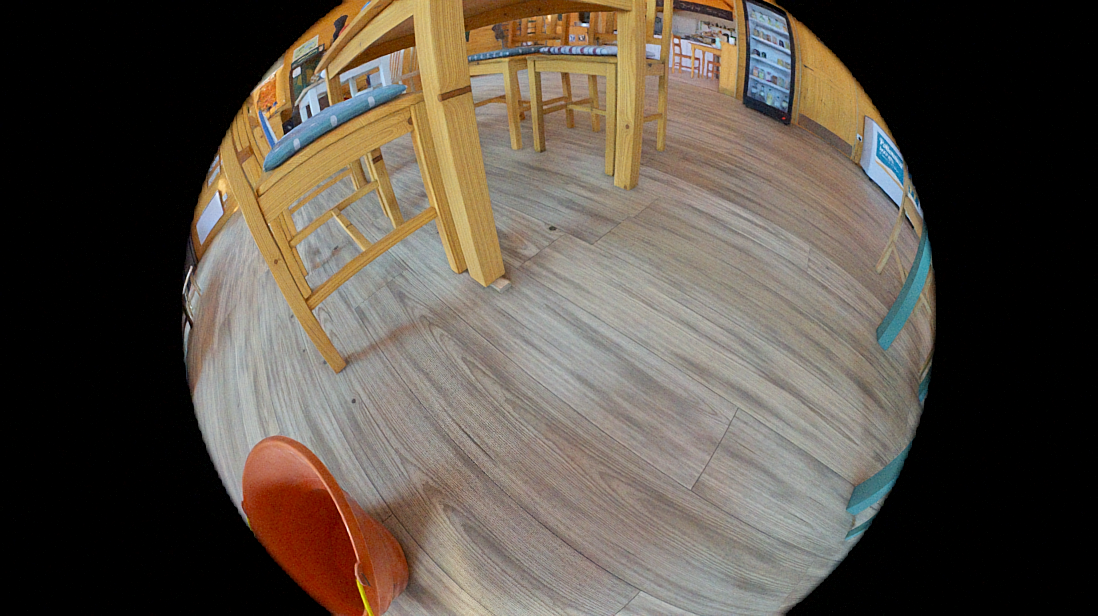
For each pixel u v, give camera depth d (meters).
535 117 1.123
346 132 0.367
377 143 0.435
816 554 0.250
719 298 0.680
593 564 0.356
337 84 0.772
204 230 1.454
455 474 0.459
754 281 0.712
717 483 0.421
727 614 0.235
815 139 2.133
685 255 0.779
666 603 0.289
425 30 0.289
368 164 0.819
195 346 0.625
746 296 0.680
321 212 1.138
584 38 4.515
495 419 0.525
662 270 0.744
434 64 0.338
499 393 0.558
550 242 0.828
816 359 0.547
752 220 0.896
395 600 0.278
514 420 0.523
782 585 0.234
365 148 0.421
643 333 0.629
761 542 0.327
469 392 0.560
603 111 1.098
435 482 0.447
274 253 0.357
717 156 1.259
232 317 0.734
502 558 0.365
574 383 0.566
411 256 0.829
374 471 0.450
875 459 0.330
